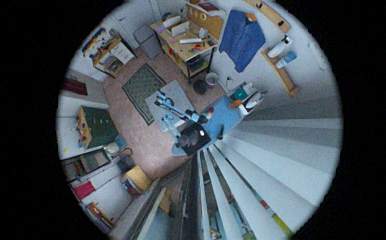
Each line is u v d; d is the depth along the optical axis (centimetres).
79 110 94.4
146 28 104.9
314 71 29.9
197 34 98.4
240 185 39.2
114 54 121.2
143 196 130.9
